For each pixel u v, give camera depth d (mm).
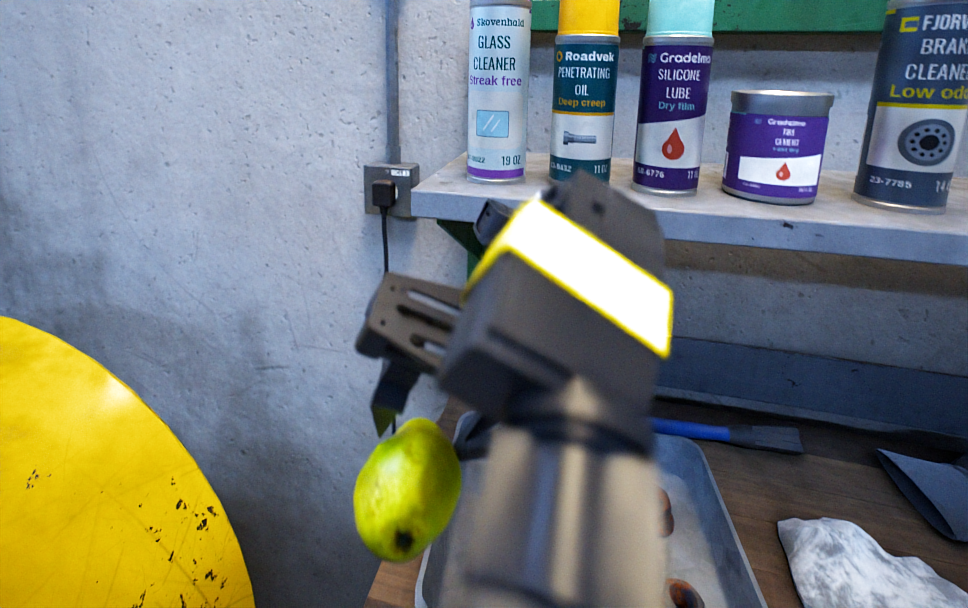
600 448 125
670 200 445
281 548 1028
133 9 860
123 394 671
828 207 431
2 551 501
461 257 802
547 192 227
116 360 1037
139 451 639
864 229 384
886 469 592
